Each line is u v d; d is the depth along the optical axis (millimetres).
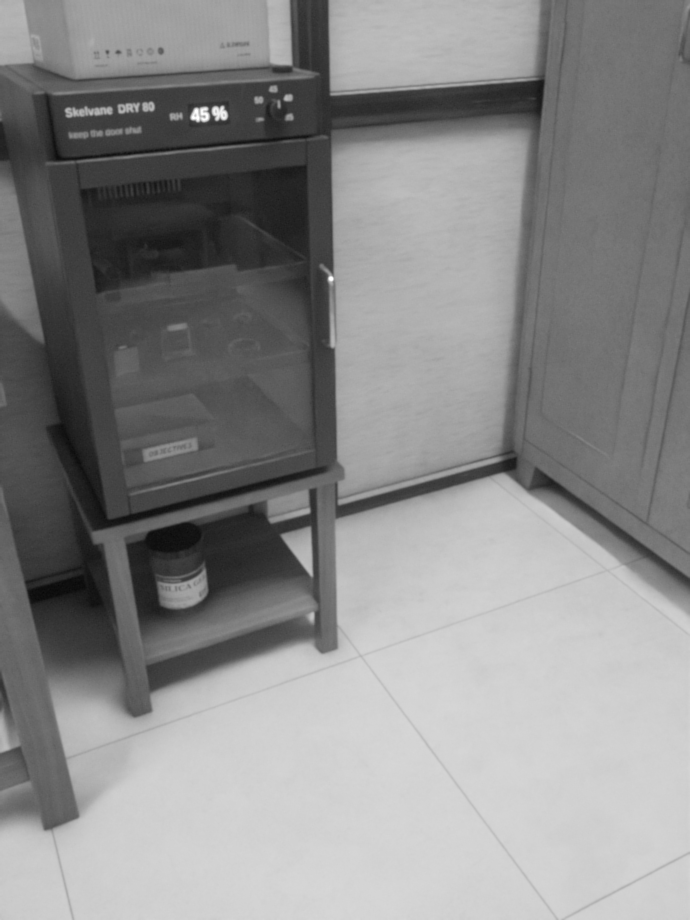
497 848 1318
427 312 1992
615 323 1767
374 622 1773
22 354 1629
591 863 1294
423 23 1693
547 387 2018
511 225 1990
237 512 2000
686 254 1558
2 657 1184
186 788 1421
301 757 1473
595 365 1851
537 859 1301
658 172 1579
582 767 1448
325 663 1671
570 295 1872
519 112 1843
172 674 1650
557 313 1925
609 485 1898
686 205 1539
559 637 1728
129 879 1280
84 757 1479
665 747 1483
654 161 1581
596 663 1662
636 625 1756
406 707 1570
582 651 1692
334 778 1435
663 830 1342
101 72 1153
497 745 1491
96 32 1130
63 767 1313
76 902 1250
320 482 1495
